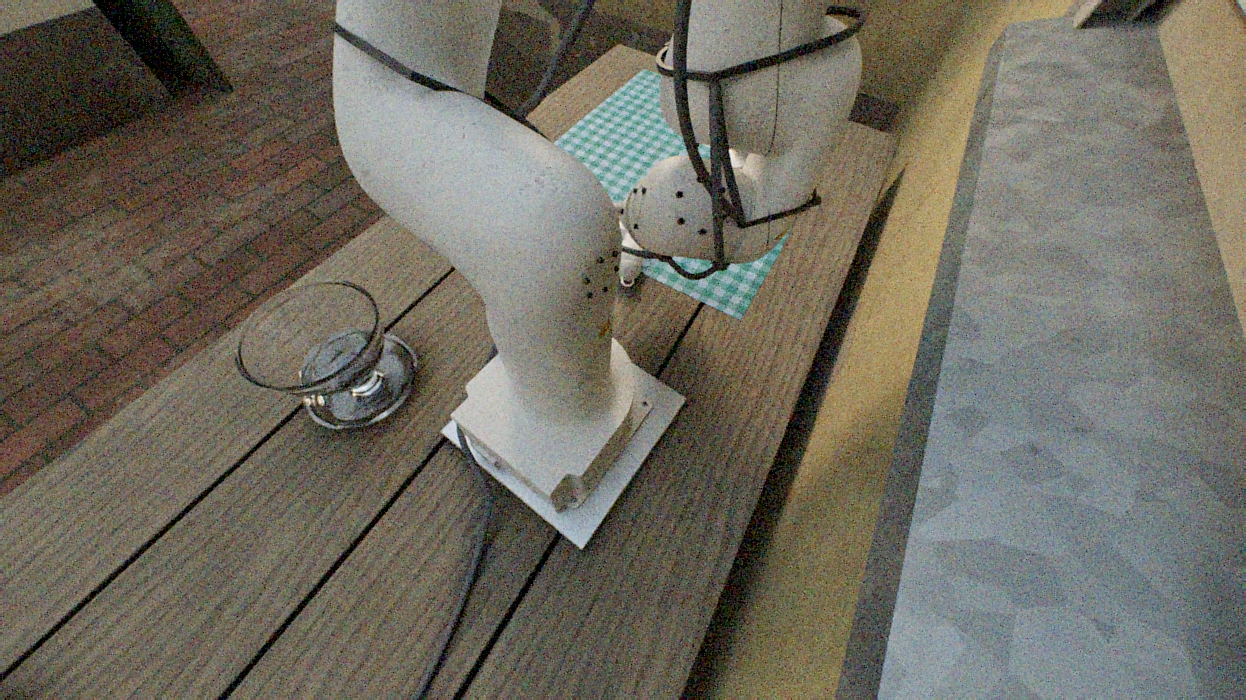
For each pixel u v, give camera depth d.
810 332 0.490
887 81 1.361
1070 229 0.218
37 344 1.334
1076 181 0.239
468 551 0.353
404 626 0.324
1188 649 0.114
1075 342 0.178
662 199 0.298
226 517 0.359
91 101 1.826
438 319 0.476
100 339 1.353
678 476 0.394
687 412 0.429
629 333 0.478
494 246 0.173
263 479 0.377
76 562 0.337
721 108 0.241
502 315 0.203
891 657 0.129
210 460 0.383
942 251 0.257
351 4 0.184
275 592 0.332
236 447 0.391
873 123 1.467
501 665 0.314
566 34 0.216
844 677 0.143
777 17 0.214
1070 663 0.118
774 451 0.411
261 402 0.415
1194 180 0.217
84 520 0.353
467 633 0.323
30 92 1.683
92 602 0.323
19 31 1.599
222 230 1.628
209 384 0.423
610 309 0.236
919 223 0.471
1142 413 0.154
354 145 0.201
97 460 0.379
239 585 0.333
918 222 0.477
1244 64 0.227
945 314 0.209
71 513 0.355
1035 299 0.196
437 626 0.325
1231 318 0.168
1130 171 0.233
